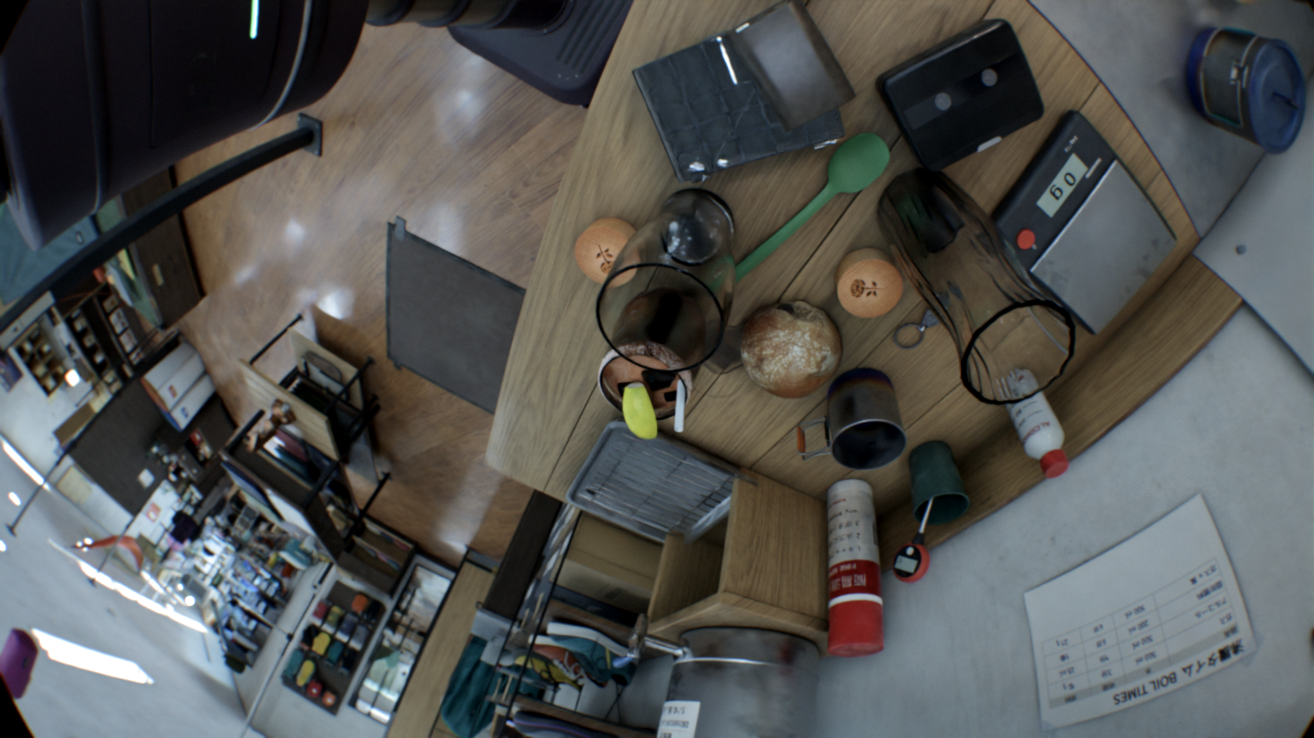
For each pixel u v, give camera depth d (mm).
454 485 2688
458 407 2097
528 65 862
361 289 1711
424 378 2003
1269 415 147
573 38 809
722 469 568
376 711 2664
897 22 242
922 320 393
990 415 451
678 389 364
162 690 1287
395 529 3737
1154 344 285
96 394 2330
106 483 1850
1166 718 131
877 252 358
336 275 1688
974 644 361
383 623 3250
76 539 1918
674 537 724
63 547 1465
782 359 392
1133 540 246
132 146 142
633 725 974
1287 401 131
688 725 400
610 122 340
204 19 138
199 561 5079
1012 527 396
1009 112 235
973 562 425
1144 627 196
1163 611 186
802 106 249
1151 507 244
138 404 2192
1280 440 131
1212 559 162
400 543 3667
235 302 2032
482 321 1678
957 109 247
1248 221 181
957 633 390
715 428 553
